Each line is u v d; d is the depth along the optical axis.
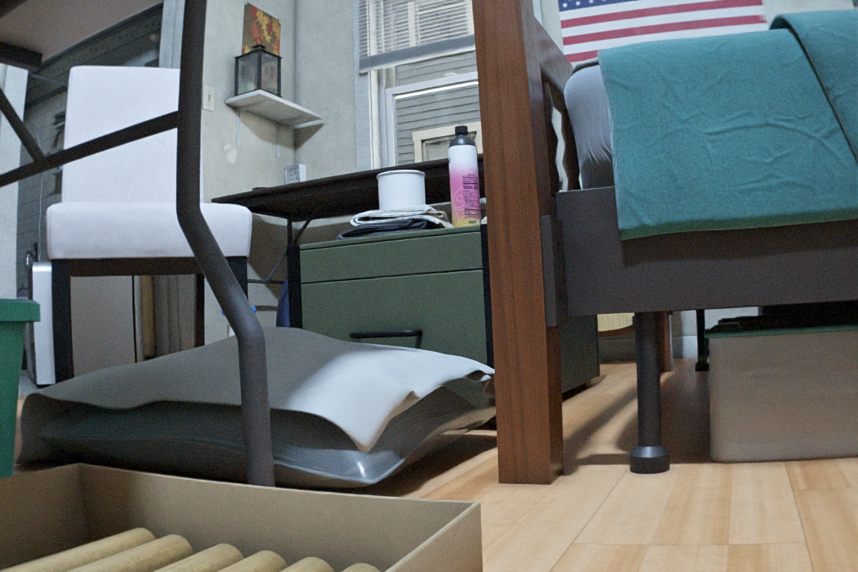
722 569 0.432
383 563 0.431
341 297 1.277
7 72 1.874
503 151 0.770
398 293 1.228
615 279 0.772
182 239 1.450
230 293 0.609
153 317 3.193
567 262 0.796
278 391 0.728
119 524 0.522
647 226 0.748
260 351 0.602
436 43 3.045
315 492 0.451
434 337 1.199
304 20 3.420
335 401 0.695
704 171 0.722
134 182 1.798
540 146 0.780
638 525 0.563
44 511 0.498
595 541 0.533
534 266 0.755
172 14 2.683
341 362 0.770
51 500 0.507
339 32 3.326
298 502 0.455
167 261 1.514
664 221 0.740
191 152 0.636
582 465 0.832
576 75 0.813
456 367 0.913
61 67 4.348
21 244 4.486
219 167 2.896
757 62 0.701
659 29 2.667
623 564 0.471
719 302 0.722
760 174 0.694
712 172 0.718
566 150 1.056
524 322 0.759
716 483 0.673
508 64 0.766
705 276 0.728
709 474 0.716
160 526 0.504
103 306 2.487
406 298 1.221
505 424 0.767
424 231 1.208
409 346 1.219
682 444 0.904
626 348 2.733
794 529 0.488
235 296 0.609
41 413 0.882
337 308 1.280
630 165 0.760
